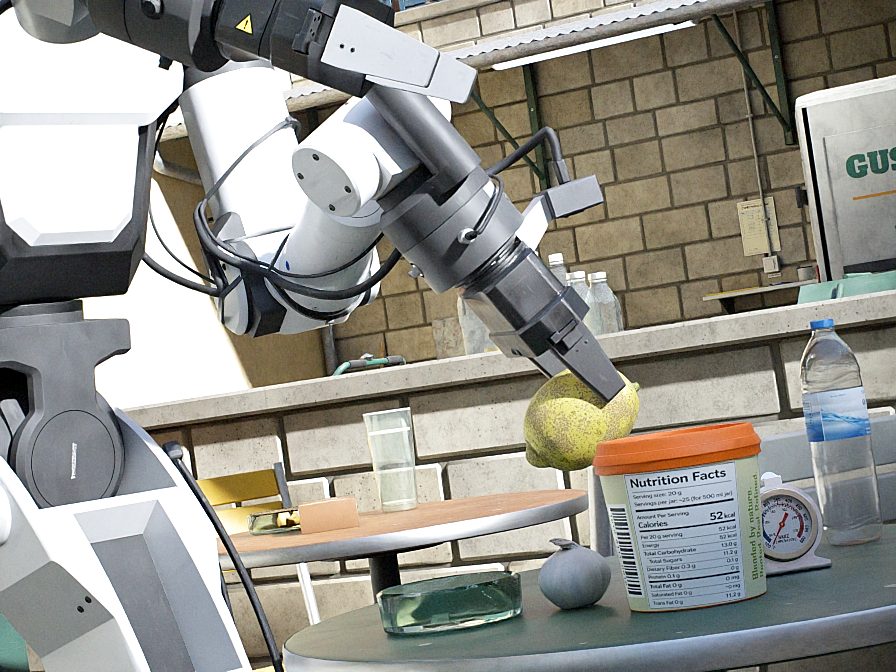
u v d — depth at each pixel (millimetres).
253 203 1749
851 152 7484
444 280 1517
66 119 1592
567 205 1540
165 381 11616
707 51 11809
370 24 1087
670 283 11987
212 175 1767
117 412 1707
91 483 1647
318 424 4703
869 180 7456
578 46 11283
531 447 1554
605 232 12165
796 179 11583
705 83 11821
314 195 1515
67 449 1630
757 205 11692
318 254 1622
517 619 1428
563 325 1498
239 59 1153
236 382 12216
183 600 1618
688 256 11917
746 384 4201
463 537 2625
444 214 1497
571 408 1527
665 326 4247
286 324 1716
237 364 12251
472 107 12563
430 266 1516
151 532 1640
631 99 12047
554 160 1551
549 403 1535
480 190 1510
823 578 1409
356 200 1486
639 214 12064
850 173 7489
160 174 11848
